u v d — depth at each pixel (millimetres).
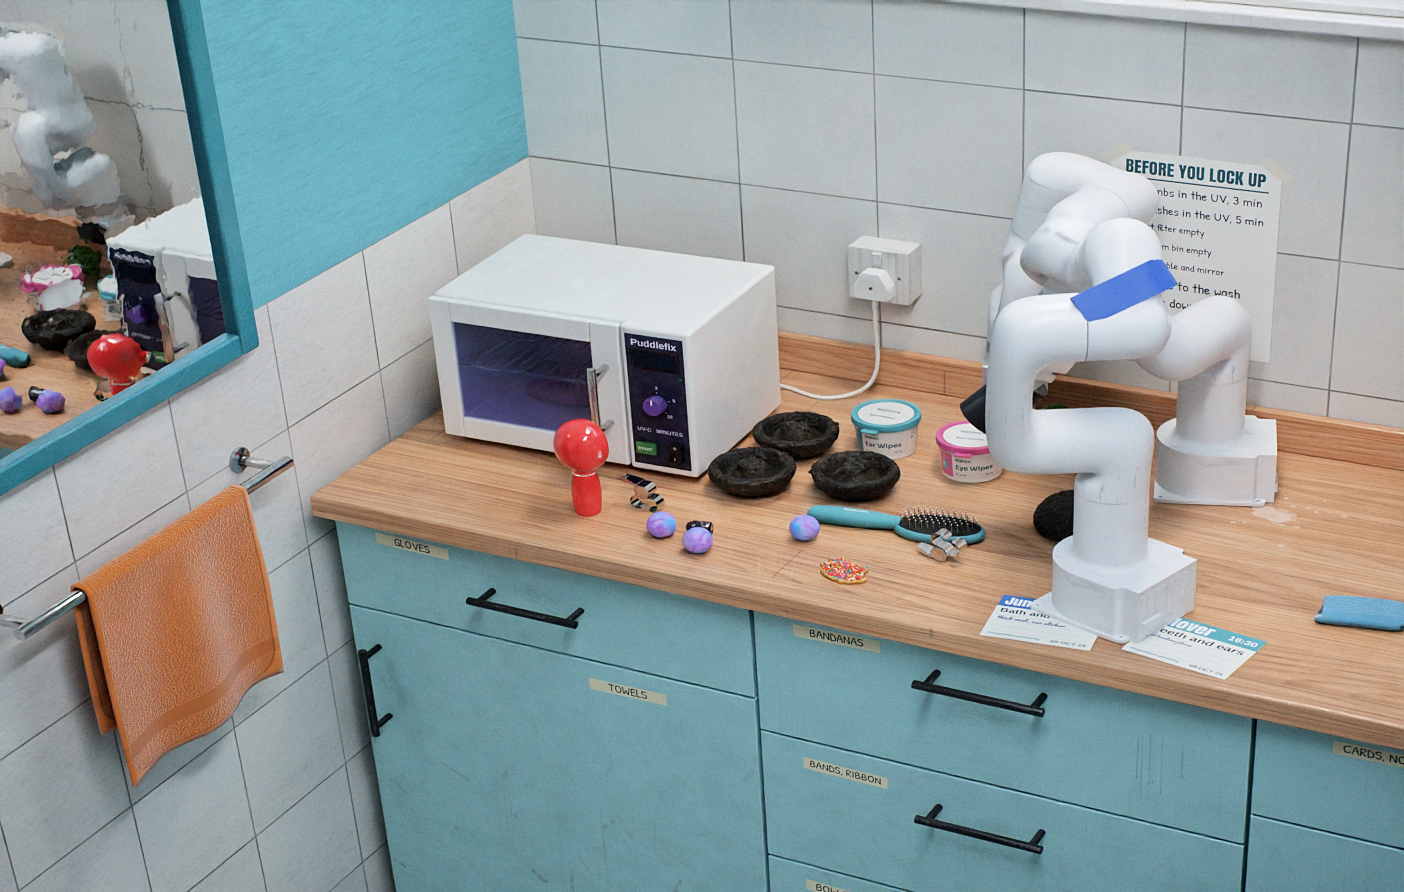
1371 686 2640
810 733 3019
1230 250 3069
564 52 3403
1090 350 2537
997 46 3084
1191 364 2880
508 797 3346
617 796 3242
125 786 3028
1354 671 2669
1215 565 2897
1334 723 2604
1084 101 3065
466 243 3430
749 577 2929
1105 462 2682
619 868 3311
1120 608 2735
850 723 2980
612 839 3288
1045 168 2993
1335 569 2873
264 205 3023
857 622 2850
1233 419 3003
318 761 3384
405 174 3268
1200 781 2770
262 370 3090
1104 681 2722
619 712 3161
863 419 3185
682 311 3104
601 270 3244
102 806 2997
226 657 3016
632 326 3073
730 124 3332
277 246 3063
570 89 3430
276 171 3030
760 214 3381
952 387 3349
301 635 3285
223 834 3227
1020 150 3141
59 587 2844
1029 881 2969
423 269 3352
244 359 3053
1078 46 3032
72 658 2891
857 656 2921
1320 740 2665
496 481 3197
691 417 3102
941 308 3317
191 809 3155
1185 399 3005
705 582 2932
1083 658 2724
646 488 3081
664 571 2956
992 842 2912
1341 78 2893
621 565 2983
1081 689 2786
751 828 3151
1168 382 3207
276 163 3026
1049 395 3281
